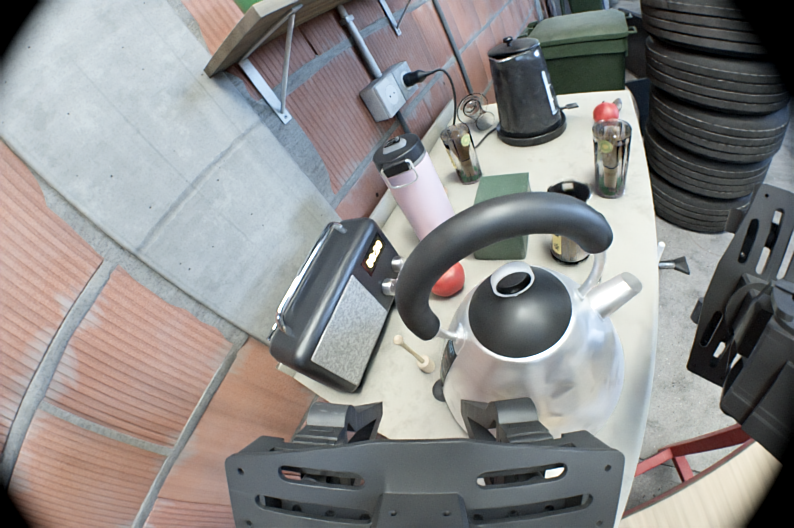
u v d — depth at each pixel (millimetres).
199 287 389
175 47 292
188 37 301
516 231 143
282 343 358
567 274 385
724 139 618
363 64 606
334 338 373
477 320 224
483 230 145
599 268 182
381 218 663
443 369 303
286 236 501
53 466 216
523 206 138
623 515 249
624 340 292
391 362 445
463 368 249
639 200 383
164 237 340
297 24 427
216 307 413
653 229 346
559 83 1119
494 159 632
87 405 272
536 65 474
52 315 238
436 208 456
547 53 1017
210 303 405
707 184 799
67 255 251
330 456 84
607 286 213
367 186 674
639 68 1717
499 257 455
